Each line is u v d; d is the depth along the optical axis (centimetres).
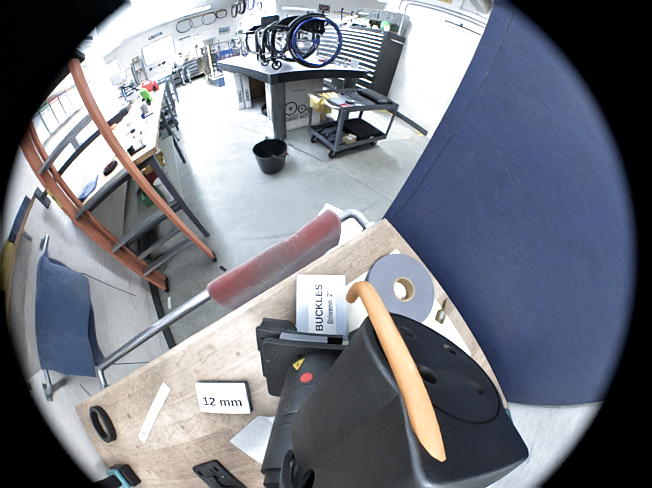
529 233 15.8
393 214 41.9
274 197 151.1
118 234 80.8
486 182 19.4
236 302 35.8
